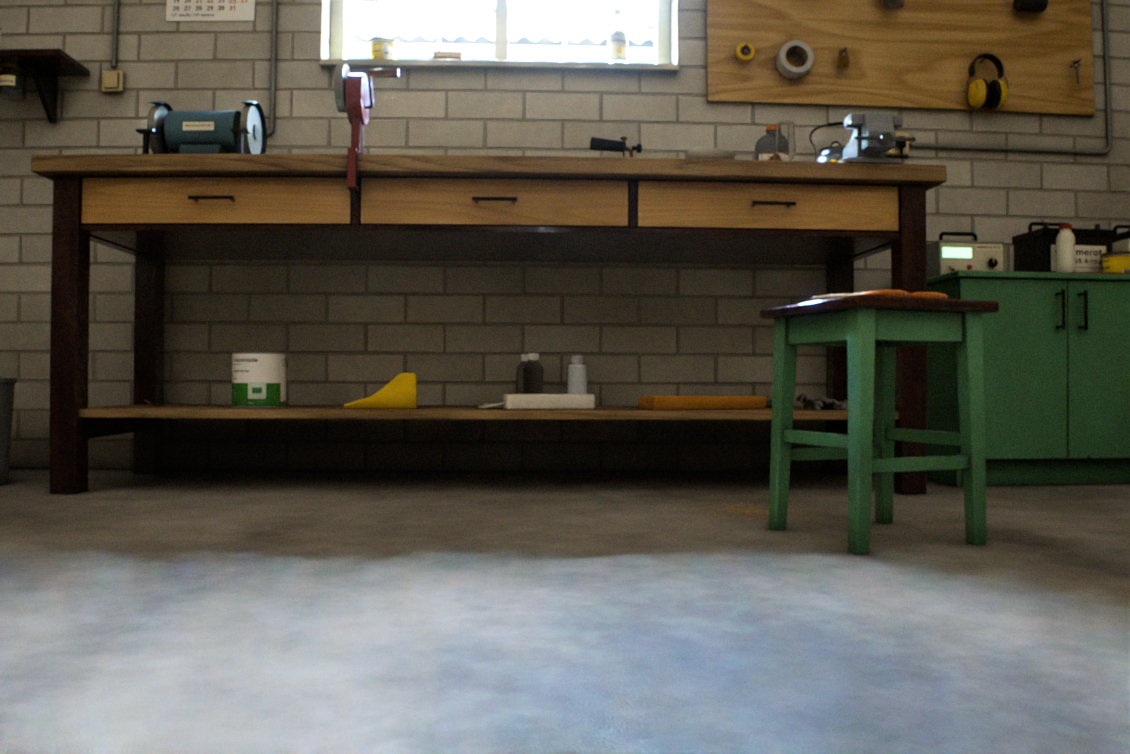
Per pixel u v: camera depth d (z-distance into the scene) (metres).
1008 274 2.430
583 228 2.278
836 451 1.785
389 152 2.880
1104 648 0.942
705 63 2.926
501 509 2.030
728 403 2.475
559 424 2.898
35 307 2.829
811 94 2.922
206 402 2.851
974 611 1.111
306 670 0.883
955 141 2.960
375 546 1.562
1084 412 2.450
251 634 1.007
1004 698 0.798
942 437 1.654
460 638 1.003
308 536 1.656
